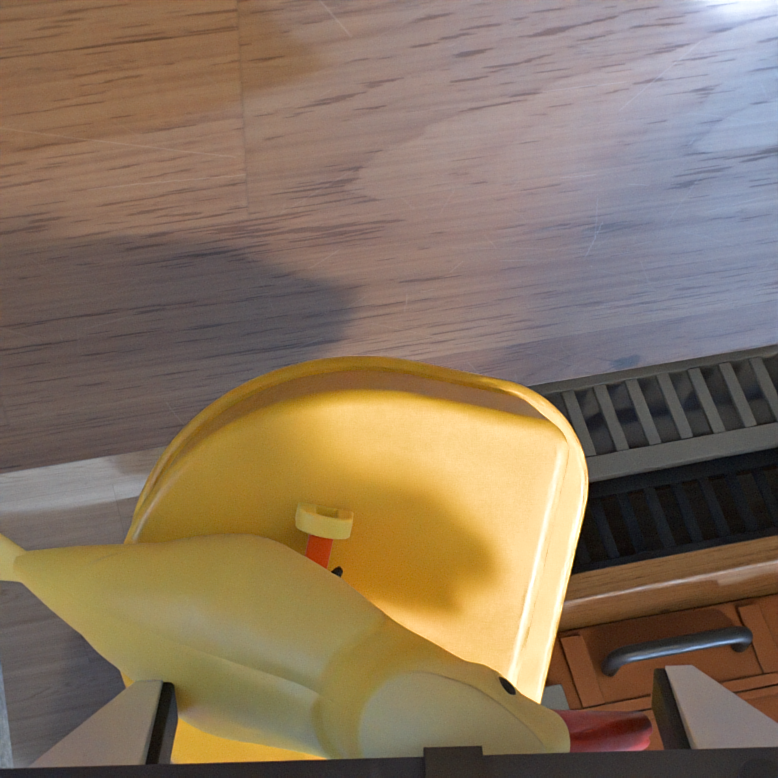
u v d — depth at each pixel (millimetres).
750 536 1714
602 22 305
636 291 394
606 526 1717
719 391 1633
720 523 1724
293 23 285
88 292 340
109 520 1910
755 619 1351
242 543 243
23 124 291
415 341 389
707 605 1369
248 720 235
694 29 313
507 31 301
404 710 211
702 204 367
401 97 310
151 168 310
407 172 331
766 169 361
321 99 305
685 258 386
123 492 1859
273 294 358
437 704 210
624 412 1623
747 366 1599
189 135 305
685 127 340
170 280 344
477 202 346
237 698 233
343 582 239
